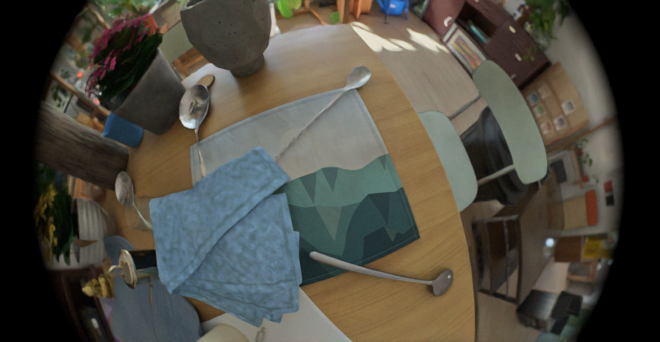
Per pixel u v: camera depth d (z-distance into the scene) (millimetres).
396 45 1290
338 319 178
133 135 201
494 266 702
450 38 1229
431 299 182
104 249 125
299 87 251
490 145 495
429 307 179
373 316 179
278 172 207
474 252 883
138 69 119
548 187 546
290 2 929
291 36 286
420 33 1396
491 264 708
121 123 159
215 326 155
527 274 421
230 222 168
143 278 104
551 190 541
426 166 226
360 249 198
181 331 148
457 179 520
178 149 226
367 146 227
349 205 210
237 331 161
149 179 213
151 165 219
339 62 266
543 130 736
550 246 442
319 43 279
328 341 168
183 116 229
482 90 358
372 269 185
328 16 1395
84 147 86
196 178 213
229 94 249
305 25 1338
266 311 160
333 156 223
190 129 235
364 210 208
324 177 217
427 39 1373
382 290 188
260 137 227
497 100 324
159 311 151
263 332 164
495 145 470
